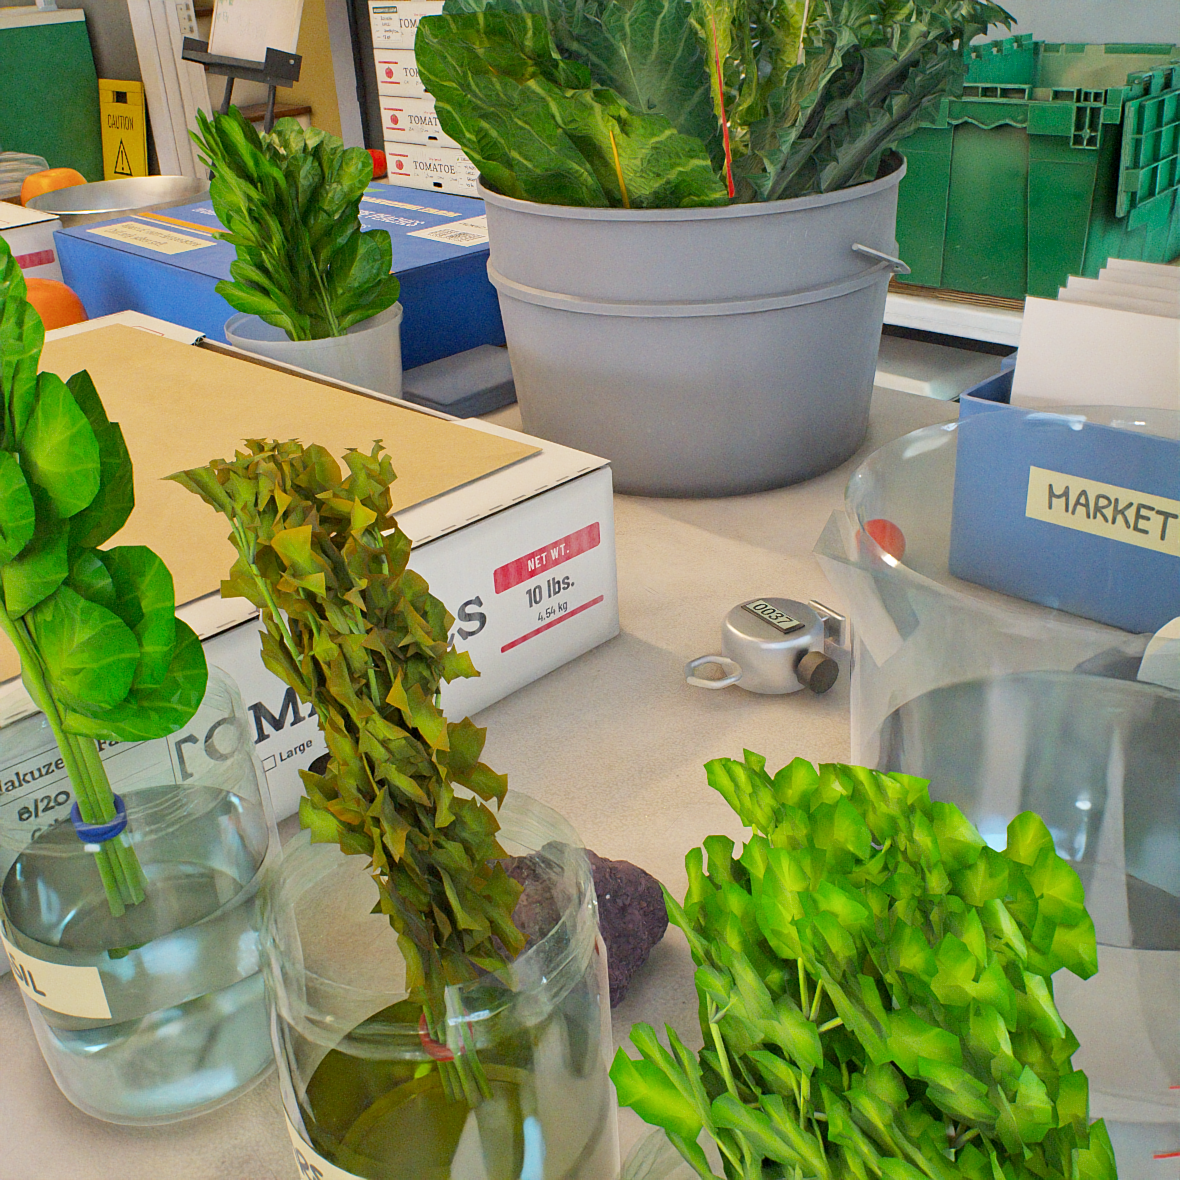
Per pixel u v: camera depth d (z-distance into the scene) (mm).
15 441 307
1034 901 182
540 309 781
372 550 244
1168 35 2256
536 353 804
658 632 659
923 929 184
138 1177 387
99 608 319
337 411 699
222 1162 390
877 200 760
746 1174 228
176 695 348
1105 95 1753
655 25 743
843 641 622
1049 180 1856
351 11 3601
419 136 2936
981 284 1997
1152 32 2272
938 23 670
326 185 863
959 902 176
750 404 772
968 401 645
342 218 868
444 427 667
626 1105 242
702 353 752
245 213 846
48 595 333
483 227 1126
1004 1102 165
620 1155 385
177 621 351
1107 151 1794
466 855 286
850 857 191
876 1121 178
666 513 786
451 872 292
